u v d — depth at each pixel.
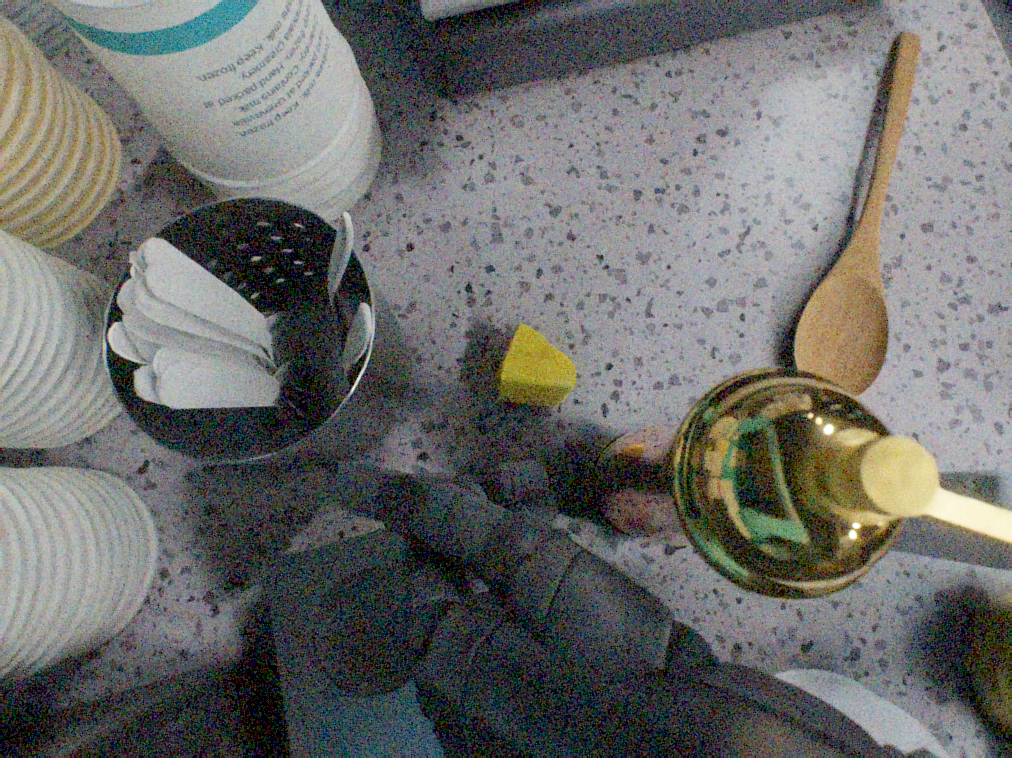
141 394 0.195
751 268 0.334
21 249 0.258
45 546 0.237
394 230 0.339
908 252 0.335
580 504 0.309
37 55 0.297
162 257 0.204
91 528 0.260
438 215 0.340
